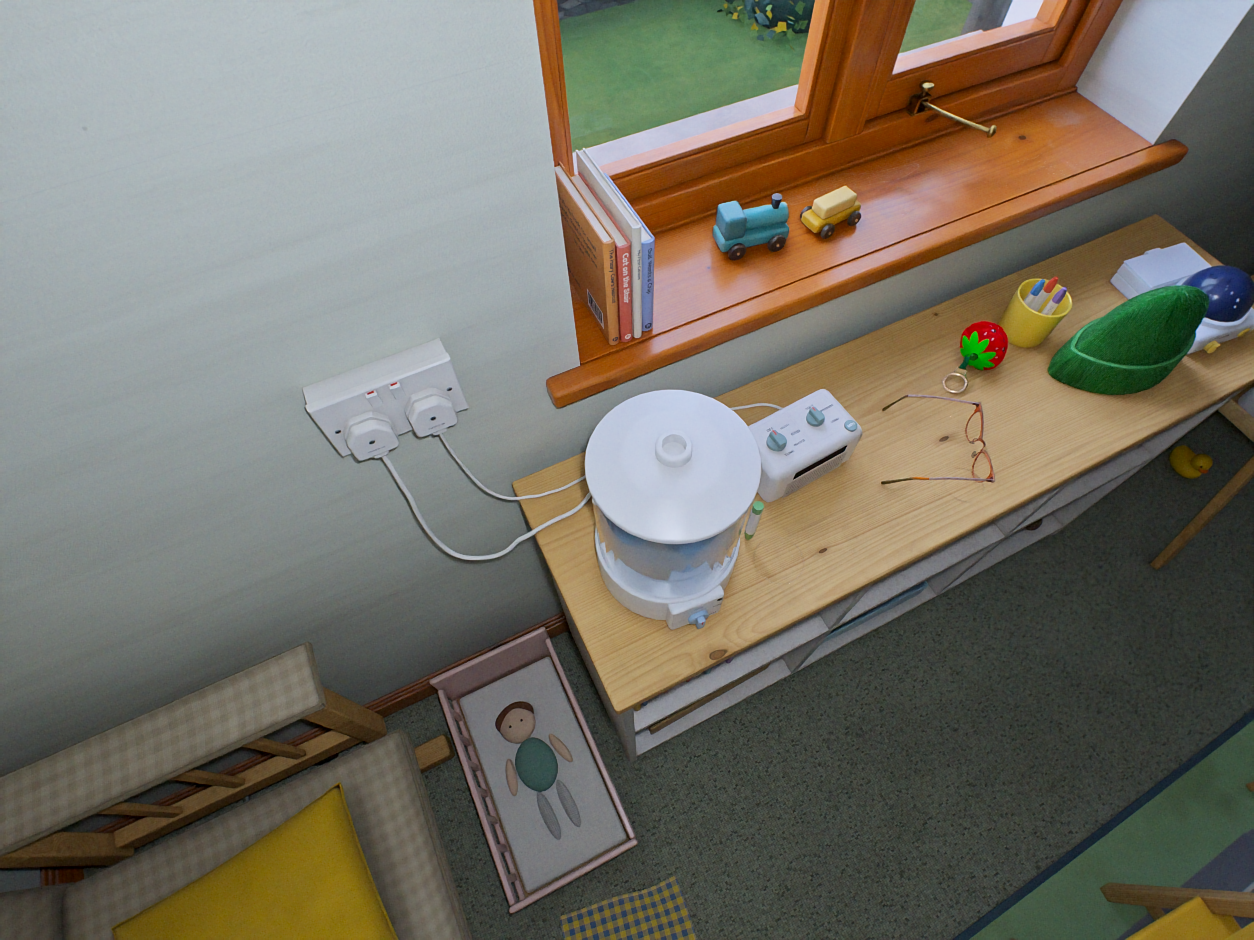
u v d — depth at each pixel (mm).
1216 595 1598
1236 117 1076
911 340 1031
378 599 1062
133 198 446
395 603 1100
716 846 1347
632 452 627
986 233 937
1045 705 1476
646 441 633
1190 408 960
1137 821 1352
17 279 452
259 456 693
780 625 807
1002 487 898
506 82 499
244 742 883
